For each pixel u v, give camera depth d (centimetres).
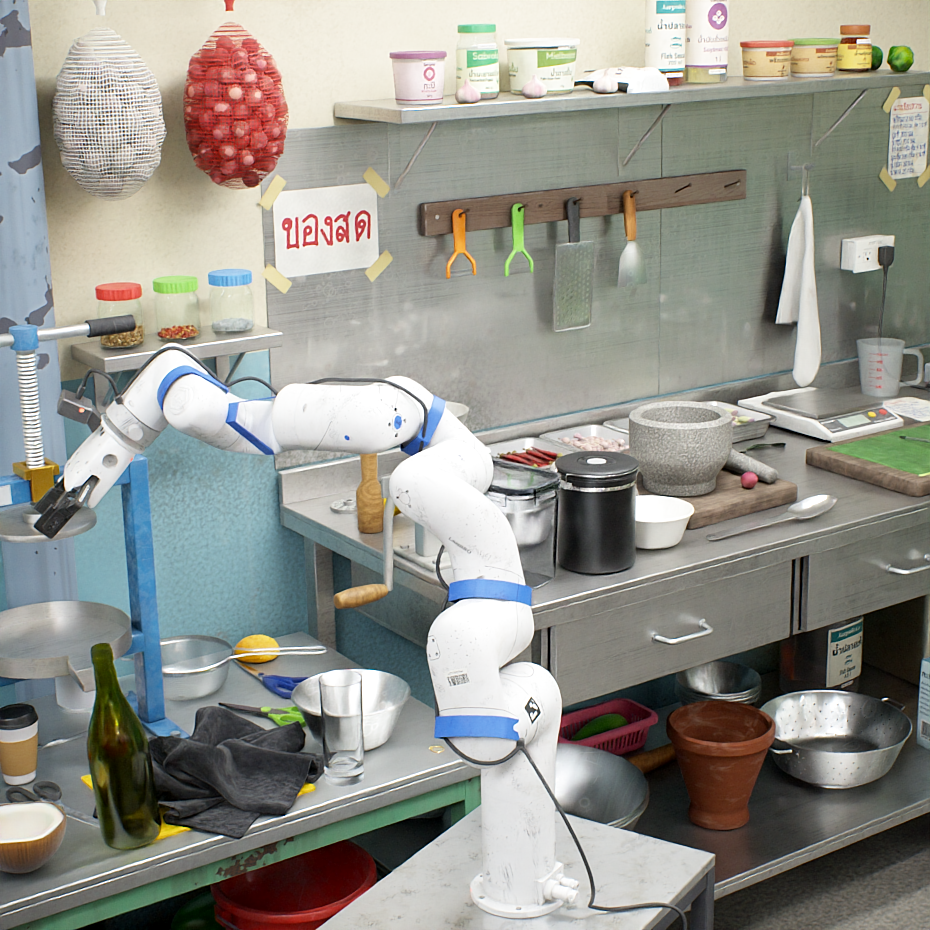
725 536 288.6
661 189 346.8
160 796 243.7
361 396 216.5
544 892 221.0
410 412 219.9
